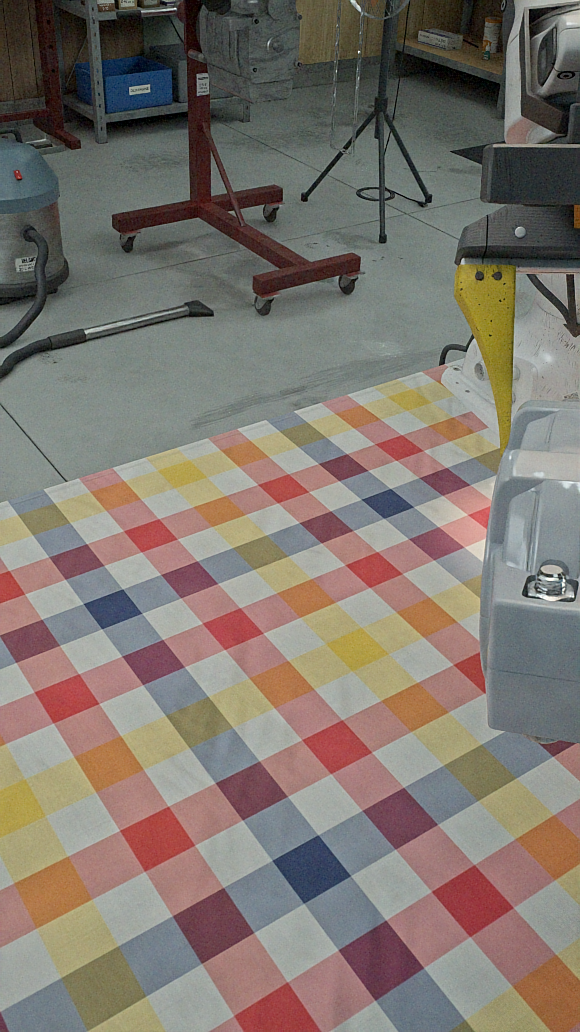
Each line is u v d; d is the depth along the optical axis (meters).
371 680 0.810
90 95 4.709
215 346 3.076
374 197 4.218
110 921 0.633
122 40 4.928
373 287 3.473
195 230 3.841
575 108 0.459
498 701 0.441
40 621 0.851
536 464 0.458
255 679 0.806
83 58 4.866
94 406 2.763
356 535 0.963
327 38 5.570
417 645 0.844
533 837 0.695
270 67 3.071
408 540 0.960
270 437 1.099
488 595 0.473
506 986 0.608
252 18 2.950
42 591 0.882
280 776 0.729
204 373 2.936
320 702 0.788
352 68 5.763
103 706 0.777
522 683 0.432
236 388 2.872
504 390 0.529
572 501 0.444
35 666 0.809
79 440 2.622
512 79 0.530
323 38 5.556
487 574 0.472
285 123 5.054
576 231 0.517
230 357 3.022
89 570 0.907
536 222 0.518
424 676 0.815
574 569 0.438
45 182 3.085
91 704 0.778
